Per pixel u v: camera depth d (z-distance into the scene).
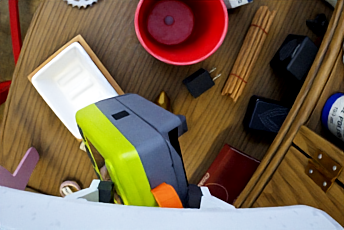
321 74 0.242
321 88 0.243
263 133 0.444
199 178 0.474
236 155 0.393
